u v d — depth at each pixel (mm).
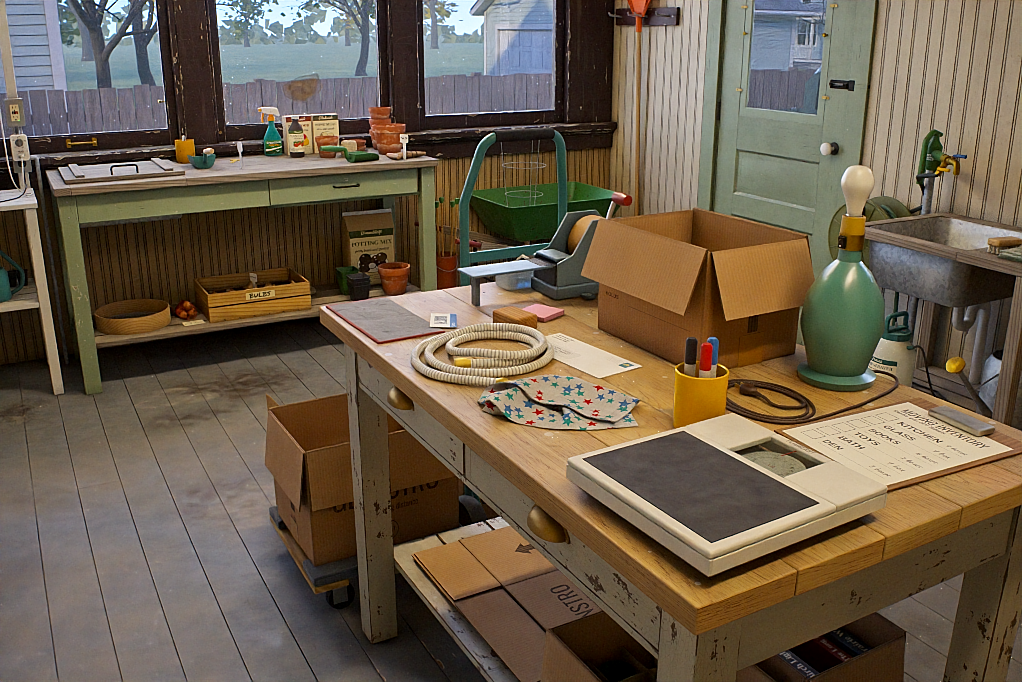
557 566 1360
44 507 2894
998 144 3301
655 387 1608
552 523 1323
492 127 5022
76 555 2629
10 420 3541
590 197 5122
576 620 1626
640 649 1722
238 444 3354
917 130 3593
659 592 1053
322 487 2265
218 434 3435
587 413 1486
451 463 1648
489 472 1513
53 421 3536
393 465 2352
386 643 2267
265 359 4217
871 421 1456
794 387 1608
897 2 3577
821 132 4026
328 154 4271
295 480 2286
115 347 4366
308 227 4672
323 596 2455
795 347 1768
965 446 1366
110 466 3174
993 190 3347
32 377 3985
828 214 4065
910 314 3637
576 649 1640
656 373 1673
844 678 1507
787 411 1507
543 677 1610
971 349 3531
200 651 2227
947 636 2282
